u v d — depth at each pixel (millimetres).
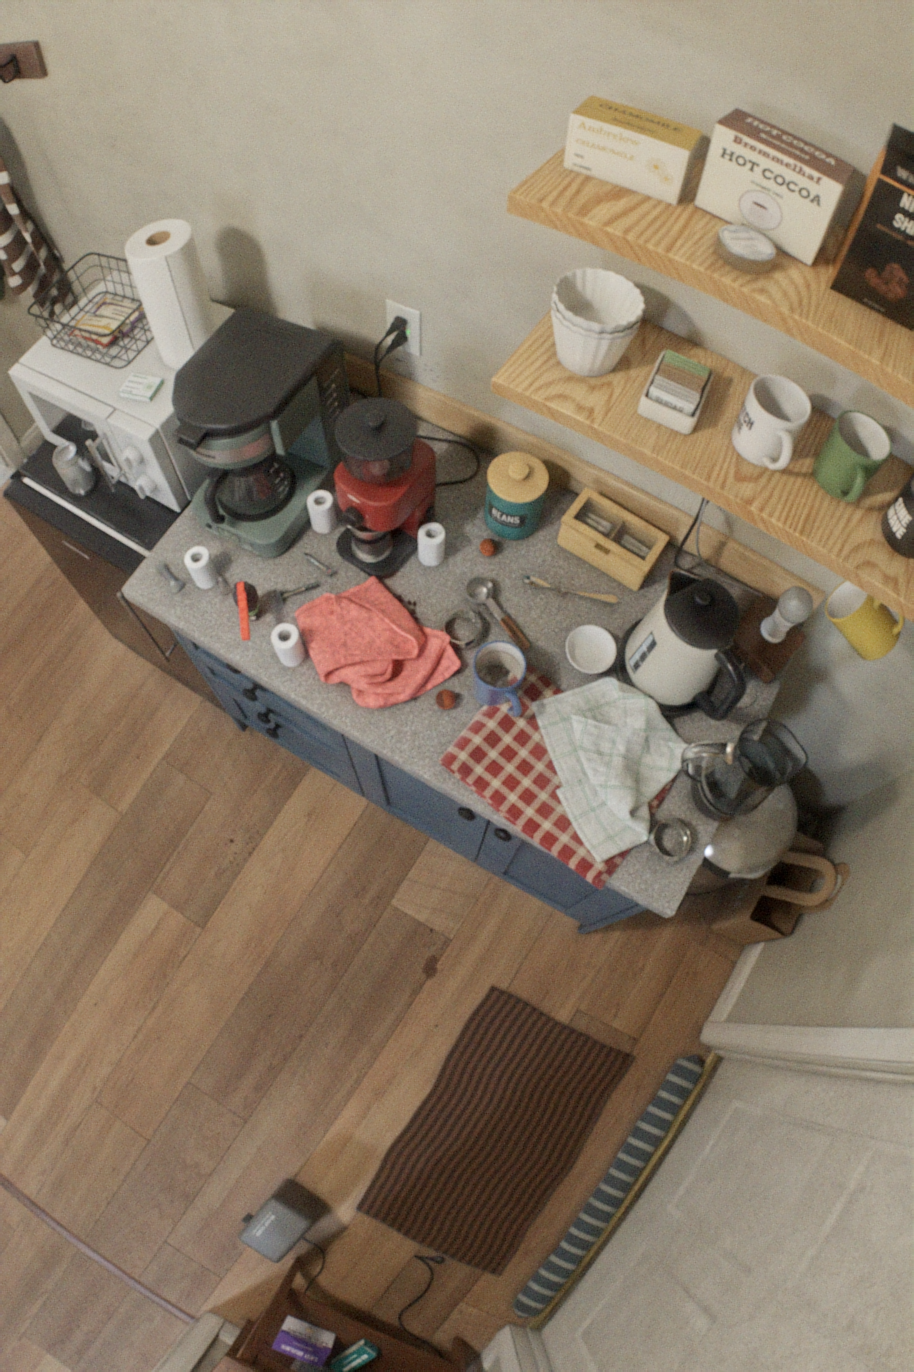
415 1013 1956
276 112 1000
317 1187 1761
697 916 2056
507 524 1379
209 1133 1806
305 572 1398
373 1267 1669
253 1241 1501
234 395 1133
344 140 1004
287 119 1006
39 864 2070
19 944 1977
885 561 901
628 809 1203
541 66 749
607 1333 1284
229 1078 1870
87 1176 1724
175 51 936
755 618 1325
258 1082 1870
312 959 2004
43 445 1601
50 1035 1881
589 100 680
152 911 2036
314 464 1418
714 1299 1052
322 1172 1779
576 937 2036
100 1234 1652
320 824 2143
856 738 1623
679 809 1249
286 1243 1504
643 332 1032
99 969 1966
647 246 683
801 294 668
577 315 963
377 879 2090
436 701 1291
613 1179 1731
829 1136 1152
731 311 945
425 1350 1559
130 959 1982
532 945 2028
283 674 1326
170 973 1973
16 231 1522
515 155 900
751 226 692
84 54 992
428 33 766
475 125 882
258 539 1358
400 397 1506
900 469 959
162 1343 1516
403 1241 1704
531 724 1288
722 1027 1797
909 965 1130
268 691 1621
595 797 1248
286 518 1374
